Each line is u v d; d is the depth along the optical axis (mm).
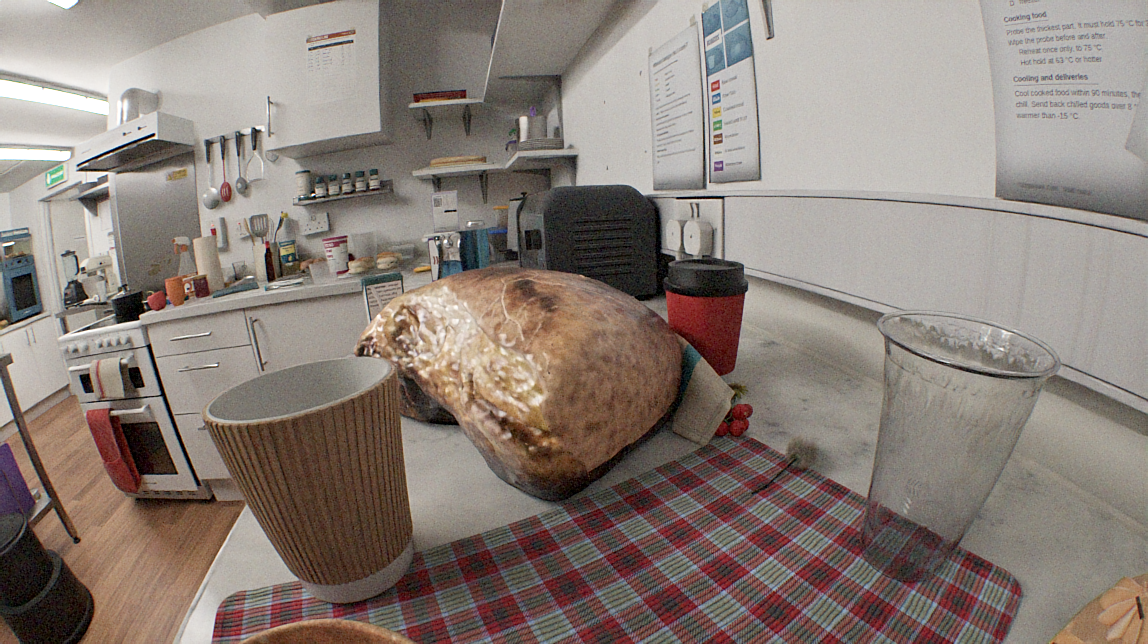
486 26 1695
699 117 649
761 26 455
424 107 1548
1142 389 97
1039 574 120
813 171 438
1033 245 177
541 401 242
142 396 1183
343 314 1356
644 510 248
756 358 485
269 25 1196
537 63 1319
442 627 168
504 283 328
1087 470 149
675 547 215
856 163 373
